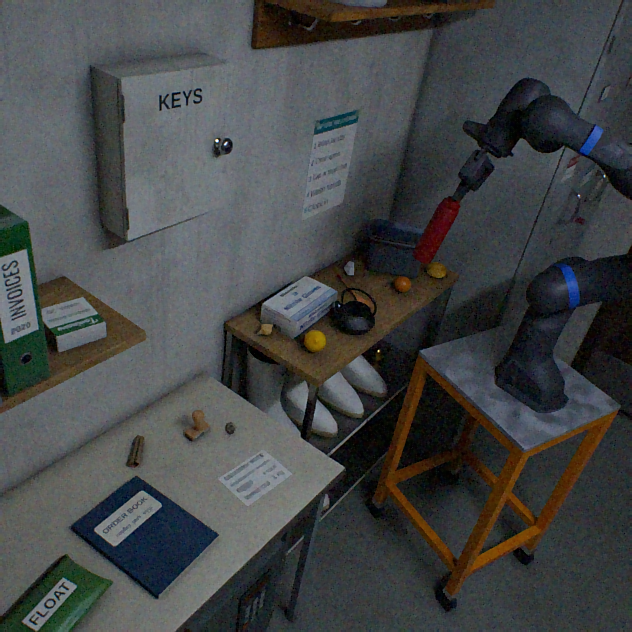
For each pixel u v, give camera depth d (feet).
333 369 5.318
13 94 3.149
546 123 4.382
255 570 5.236
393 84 6.077
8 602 3.804
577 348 10.080
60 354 3.340
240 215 5.107
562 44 5.559
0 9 2.914
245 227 5.238
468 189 5.097
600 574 7.510
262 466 4.956
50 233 3.714
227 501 4.638
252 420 5.352
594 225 9.137
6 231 2.610
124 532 4.253
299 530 7.006
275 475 4.901
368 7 4.177
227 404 5.465
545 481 8.618
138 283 4.519
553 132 4.396
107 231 4.058
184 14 3.749
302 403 6.432
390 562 7.222
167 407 5.330
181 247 4.710
